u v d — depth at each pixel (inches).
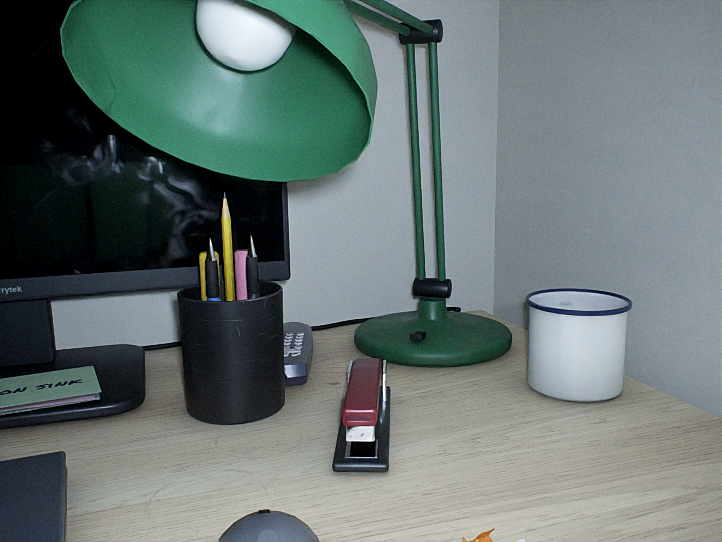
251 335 21.13
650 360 25.64
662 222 24.54
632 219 25.97
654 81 24.38
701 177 22.74
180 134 16.04
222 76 16.10
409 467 18.56
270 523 13.45
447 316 29.40
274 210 25.42
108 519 16.25
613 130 26.58
